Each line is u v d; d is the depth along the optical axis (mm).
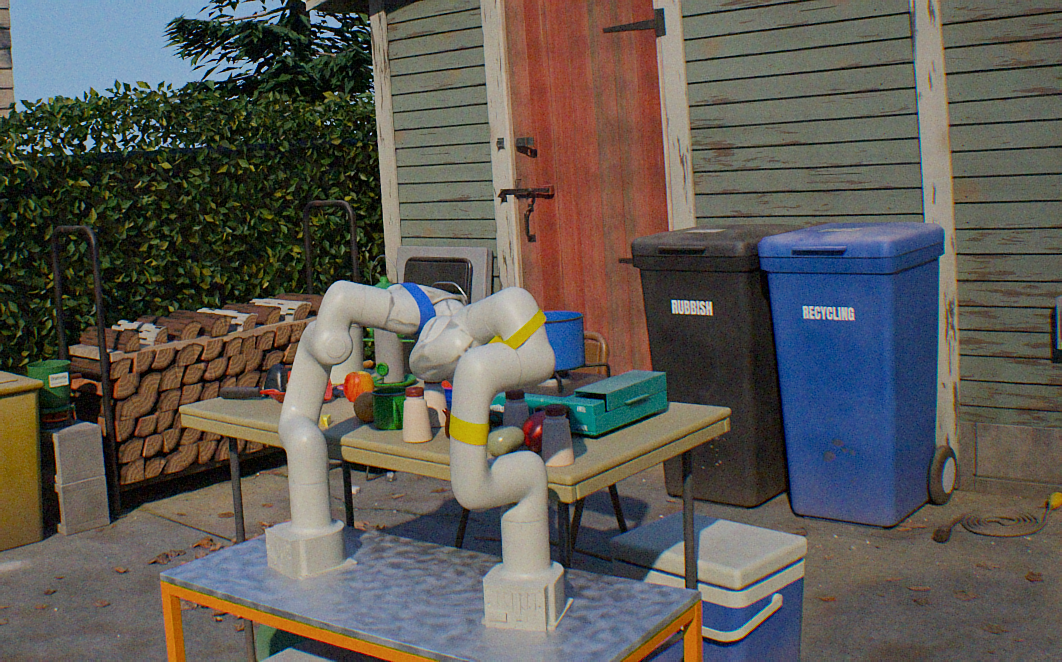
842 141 4181
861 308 3548
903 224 3716
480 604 2016
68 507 4215
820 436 3692
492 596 1910
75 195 5053
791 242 3697
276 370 3000
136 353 4499
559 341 2493
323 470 2270
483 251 5408
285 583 2189
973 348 3827
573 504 4214
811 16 4240
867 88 4089
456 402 1883
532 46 5227
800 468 3756
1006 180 3732
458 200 5611
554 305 5199
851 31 4127
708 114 4592
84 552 4008
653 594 1986
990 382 3789
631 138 4862
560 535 2184
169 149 5288
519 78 5290
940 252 3721
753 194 4463
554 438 2161
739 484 3936
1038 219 3649
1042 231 3645
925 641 2725
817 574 3278
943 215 3875
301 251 5873
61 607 3478
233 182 5520
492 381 1856
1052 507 3472
